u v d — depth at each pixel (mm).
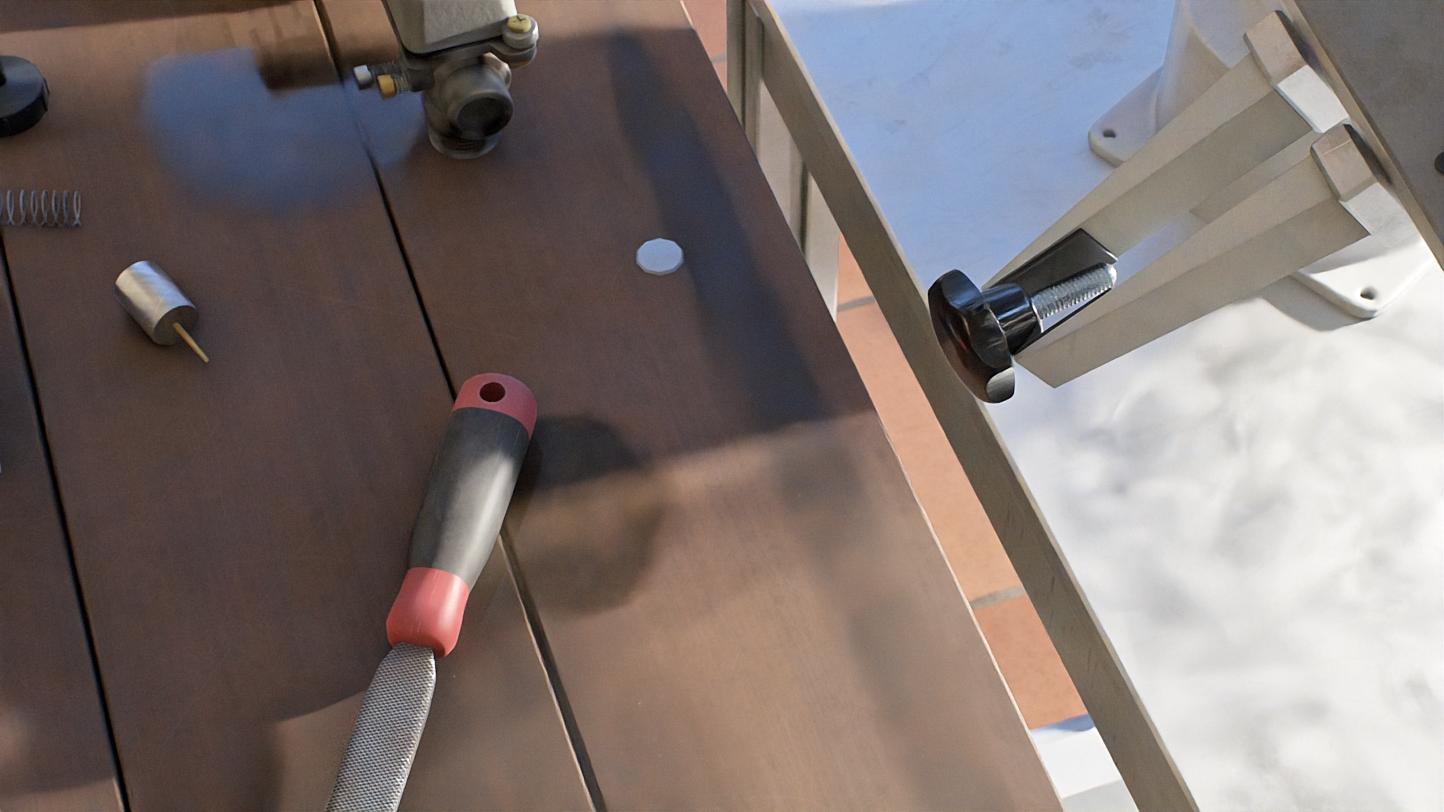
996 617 1880
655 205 922
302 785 776
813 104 958
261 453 854
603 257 906
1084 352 673
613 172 931
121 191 926
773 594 819
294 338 884
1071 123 943
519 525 835
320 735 788
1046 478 844
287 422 862
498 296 895
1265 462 848
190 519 837
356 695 797
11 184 928
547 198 924
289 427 860
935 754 784
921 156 933
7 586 821
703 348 881
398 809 771
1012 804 773
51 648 807
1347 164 625
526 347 881
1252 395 865
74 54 968
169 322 872
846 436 858
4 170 932
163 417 863
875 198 920
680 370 875
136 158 936
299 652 806
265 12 982
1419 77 609
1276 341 880
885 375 2019
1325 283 889
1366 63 619
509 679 800
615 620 813
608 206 921
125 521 837
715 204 921
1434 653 803
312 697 796
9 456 853
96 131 944
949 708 794
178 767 781
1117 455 850
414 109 950
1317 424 858
